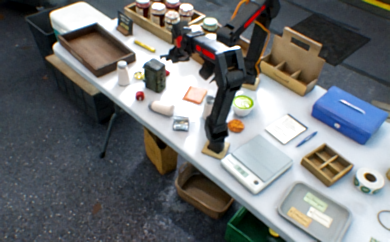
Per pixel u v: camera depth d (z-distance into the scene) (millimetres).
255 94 1660
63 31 2205
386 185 1347
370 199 1300
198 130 1480
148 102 1580
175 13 1896
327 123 1536
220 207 2074
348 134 1491
